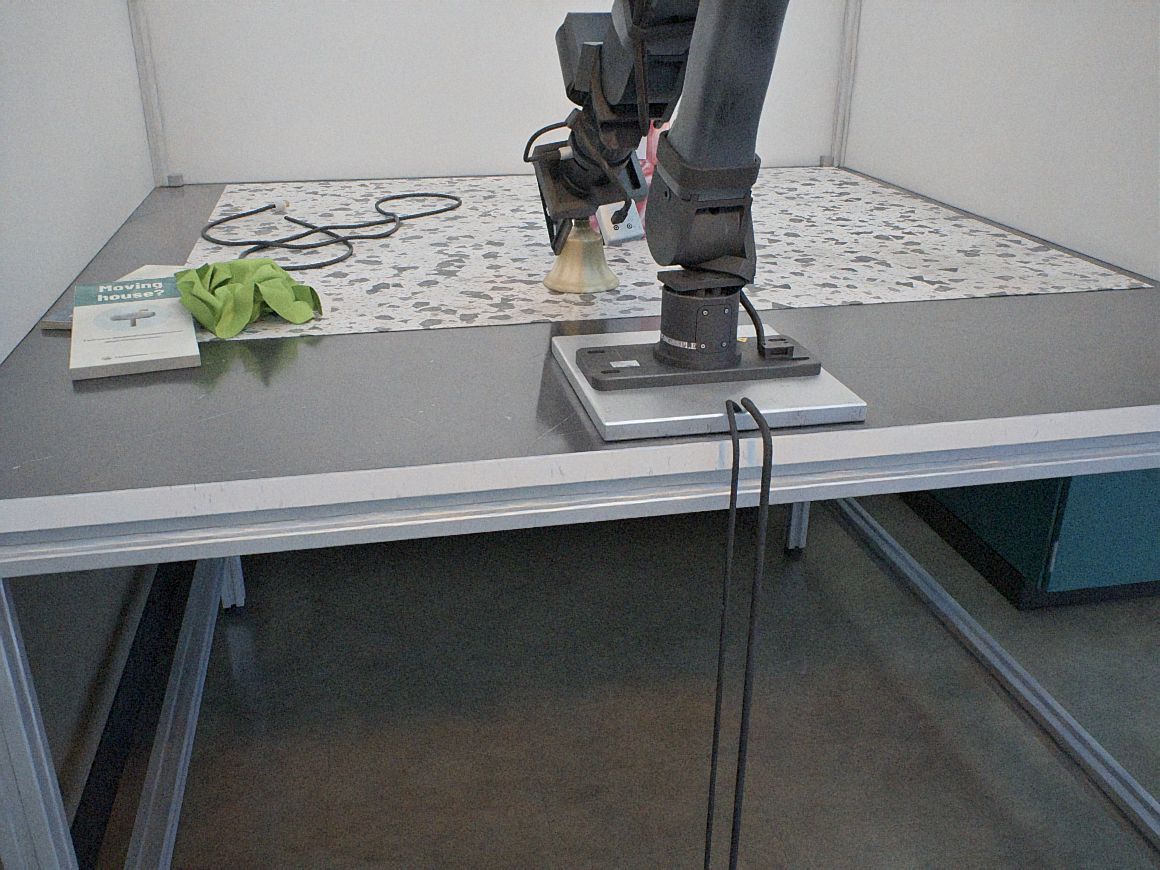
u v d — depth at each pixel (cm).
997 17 140.2
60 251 109.0
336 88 166.3
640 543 219.9
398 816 147.6
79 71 122.8
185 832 144.6
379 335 96.5
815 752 160.5
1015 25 136.7
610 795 151.7
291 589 202.5
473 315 102.1
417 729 164.8
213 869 138.6
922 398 82.7
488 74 170.2
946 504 219.8
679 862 140.2
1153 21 113.5
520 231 136.7
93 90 129.0
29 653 121.7
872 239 133.6
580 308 104.5
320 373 87.1
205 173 167.2
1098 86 122.5
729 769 156.9
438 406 80.5
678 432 75.2
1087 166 125.4
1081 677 178.2
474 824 146.3
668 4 78.7
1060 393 83.8
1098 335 97.8
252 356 90.9
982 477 82.2
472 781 154.2
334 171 171.2
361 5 162.4
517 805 149.7
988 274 117.8
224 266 102.7
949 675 178.5
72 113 118.2
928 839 144.3
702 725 166.1
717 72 70.8
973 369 89.0
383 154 171.7
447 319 100.9
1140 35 115.5
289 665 180.0
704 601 199.5
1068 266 121.3
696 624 192.3
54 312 102.6
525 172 177.7
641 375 79.8
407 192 161.4
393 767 156.8
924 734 164.5
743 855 141.4
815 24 178.1
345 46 164.2
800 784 154.0
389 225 139.5
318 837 143.9
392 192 161.3
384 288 110.9
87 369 85.0
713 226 78.9
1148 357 92.1
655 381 80.1
